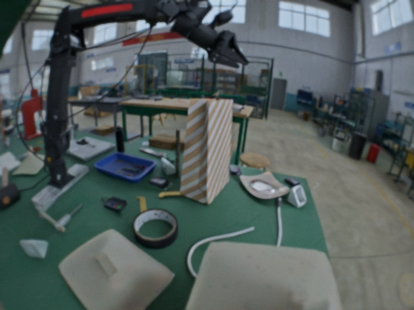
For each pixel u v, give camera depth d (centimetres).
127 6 26.8
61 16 20.1
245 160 152.6
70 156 56.1
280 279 9.7
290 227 34.0
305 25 791.2
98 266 16.8
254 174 57.1
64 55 25.8
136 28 1118.7
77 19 23.3
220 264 14.0
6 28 12.4
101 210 33.7
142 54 1217.0
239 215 38.0
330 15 691.9
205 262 15.1
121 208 34.7
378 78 478.6
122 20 29.7
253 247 16.7
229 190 47.5
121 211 34.7
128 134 300.7
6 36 15.5
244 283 10.7
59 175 34.5
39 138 70.8
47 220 25.5
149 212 33.3
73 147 58.6
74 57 29.6
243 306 8.6
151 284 19.2
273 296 8.2
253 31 907.1
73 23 23.3
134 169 51.3
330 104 906.3
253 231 33.3
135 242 27.7
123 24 1129.1
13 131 77.9
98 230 28.1
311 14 745.5
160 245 27.0
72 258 19.0
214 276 12.8
